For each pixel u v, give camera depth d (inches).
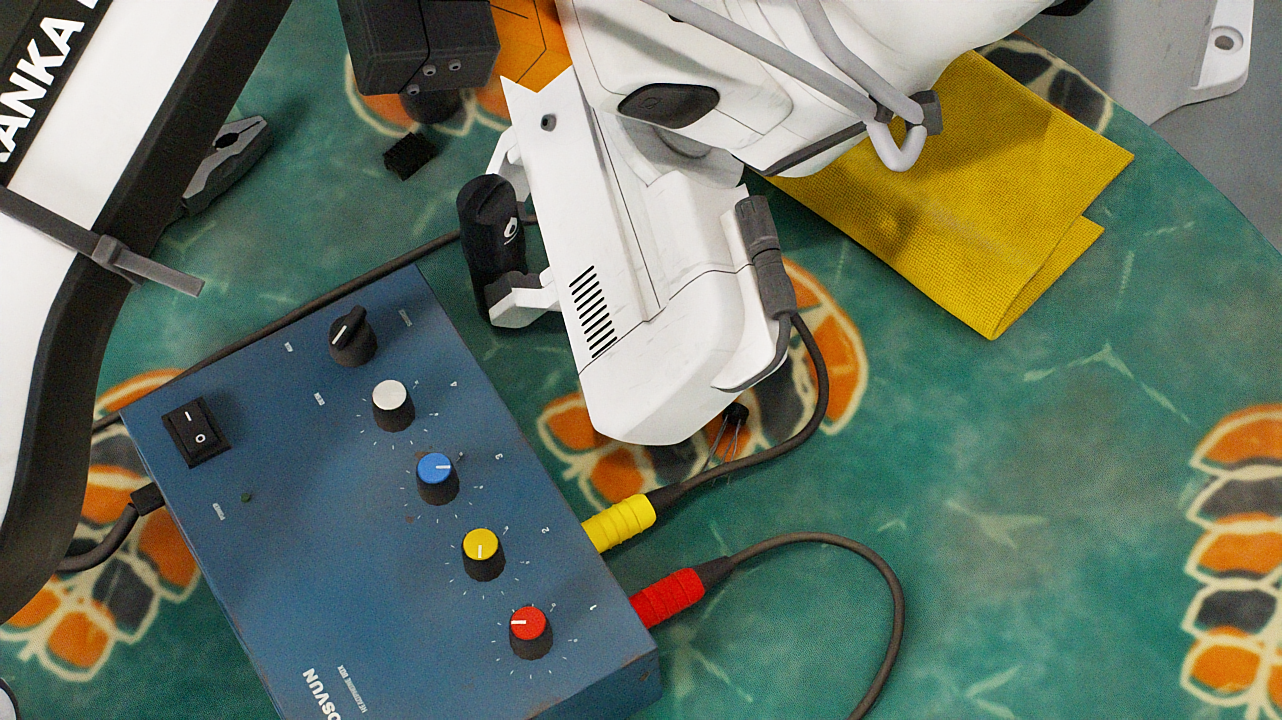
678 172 35.12
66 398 21.91
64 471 22.21
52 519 22.34
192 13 21.32
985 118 40.80
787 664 36.58
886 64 32.86
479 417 36.47
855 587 37.12
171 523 38.10
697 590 35.87
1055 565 37.16
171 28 21.29
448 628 34.90
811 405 38.60
